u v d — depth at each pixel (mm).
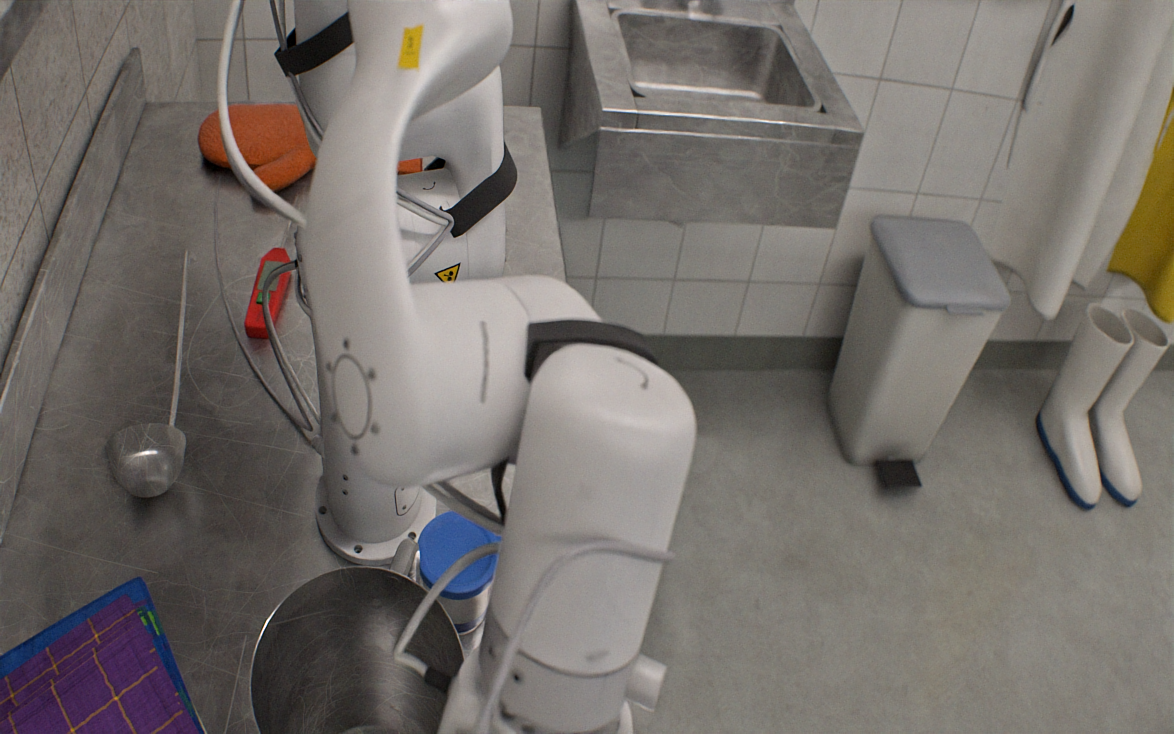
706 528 2097
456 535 819
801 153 1540
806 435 2325
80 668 725
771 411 2362
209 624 798
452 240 707
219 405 959
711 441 2267
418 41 406
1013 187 2196
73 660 732
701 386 2383
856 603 2017
